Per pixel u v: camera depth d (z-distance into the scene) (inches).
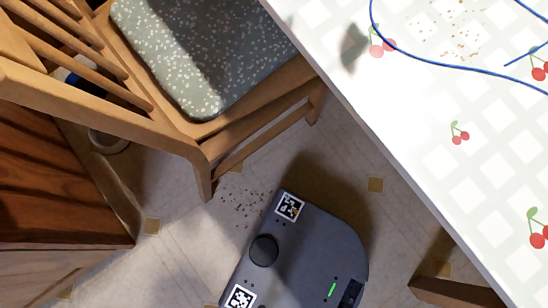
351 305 42.60
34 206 30.83
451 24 21.47
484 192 19.68
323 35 21.33
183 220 48.61
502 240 19.22
